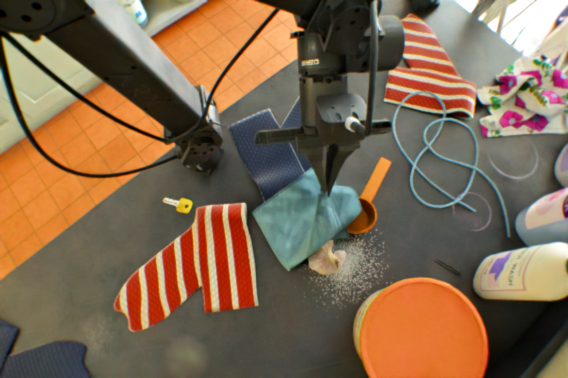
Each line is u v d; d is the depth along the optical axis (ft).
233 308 1.553
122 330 1.545
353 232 1.590
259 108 1.878
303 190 1.676
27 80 4.380
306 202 1.684
